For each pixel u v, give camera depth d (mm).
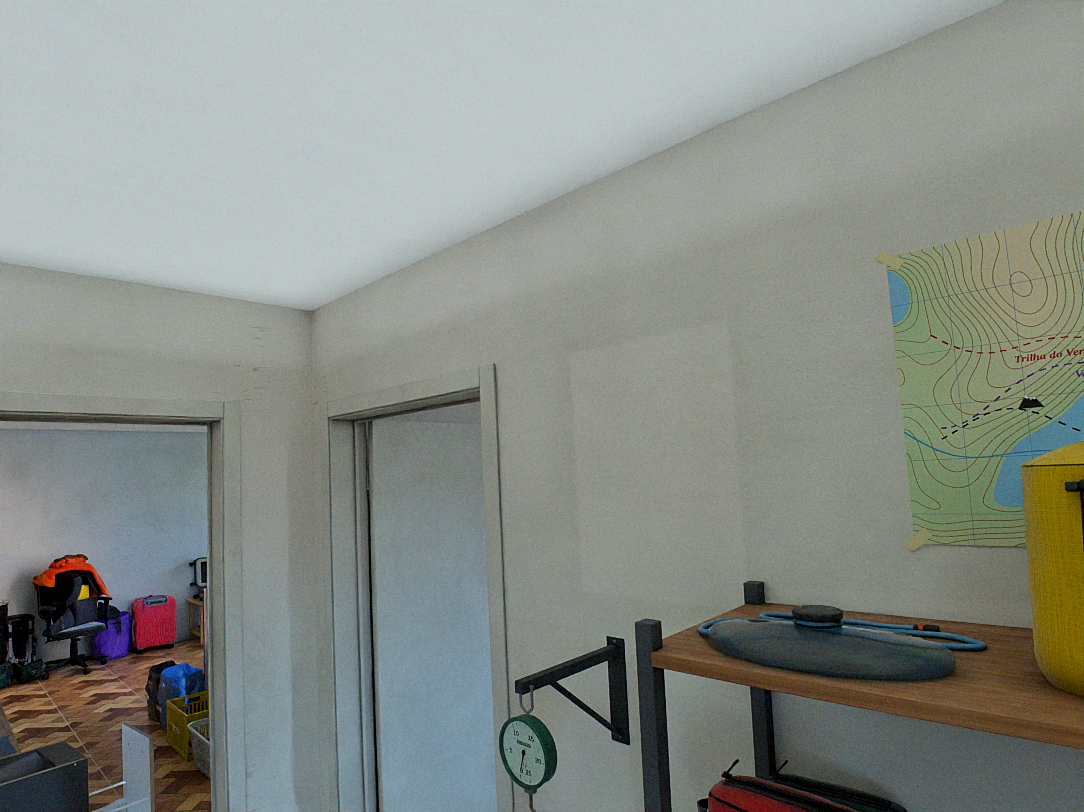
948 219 1006
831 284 1135
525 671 1642
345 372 2358
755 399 1230
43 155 1271
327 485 2400
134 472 7272
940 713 653
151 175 1388
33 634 6198
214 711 2234
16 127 1164
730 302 1274
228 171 1393
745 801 885
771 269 1216
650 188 1421
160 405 2120
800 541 1158
